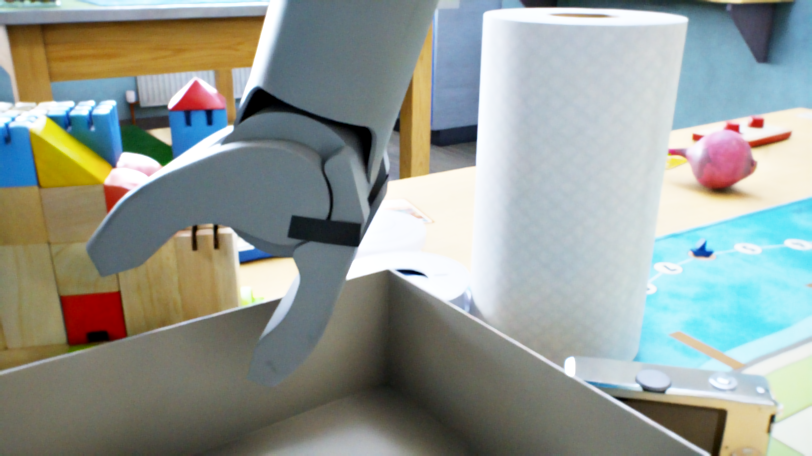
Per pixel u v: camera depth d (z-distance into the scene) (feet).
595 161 1.411
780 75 9.240
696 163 2.872
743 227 2.494
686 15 10.183
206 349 1.284
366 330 1.489
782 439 1.396
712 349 1.714
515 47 1.403
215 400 1.328
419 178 3.028
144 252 1.030
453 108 13.307
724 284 2.057
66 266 1.423
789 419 1.457
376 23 0.901
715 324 1.831
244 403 1.367
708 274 2.120
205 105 1.485
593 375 1.252
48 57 5.301
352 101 0.943
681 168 3.214
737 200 2.797
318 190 0.952
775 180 3.055
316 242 0.980
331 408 1.477
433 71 12.897
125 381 1.212
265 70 0.960
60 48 5.325
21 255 1.397
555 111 1.392
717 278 2.095
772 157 3.409
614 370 1.266
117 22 5.482
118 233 1.029
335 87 0.929
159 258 1.453
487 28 1.485
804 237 2.411
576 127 1.391
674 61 1.410
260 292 1.995
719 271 2.142
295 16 0.913
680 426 1.229
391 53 0.933
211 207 0.978
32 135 1.322
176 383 1.270
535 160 1.443
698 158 2.861
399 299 1.459
